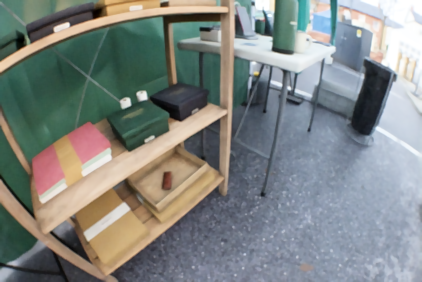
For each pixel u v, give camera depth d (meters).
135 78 0.847
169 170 0.879
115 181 0.429
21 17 0.276
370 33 2.927
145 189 0.788
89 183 0.412
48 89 0.522
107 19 0.253
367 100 1.170
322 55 0.709
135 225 0.651
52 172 0.371
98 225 0.630
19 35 0.152
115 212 0.689
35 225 0.267
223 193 0.995
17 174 0.488
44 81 0.494
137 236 0.615
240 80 1.552
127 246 0.586
